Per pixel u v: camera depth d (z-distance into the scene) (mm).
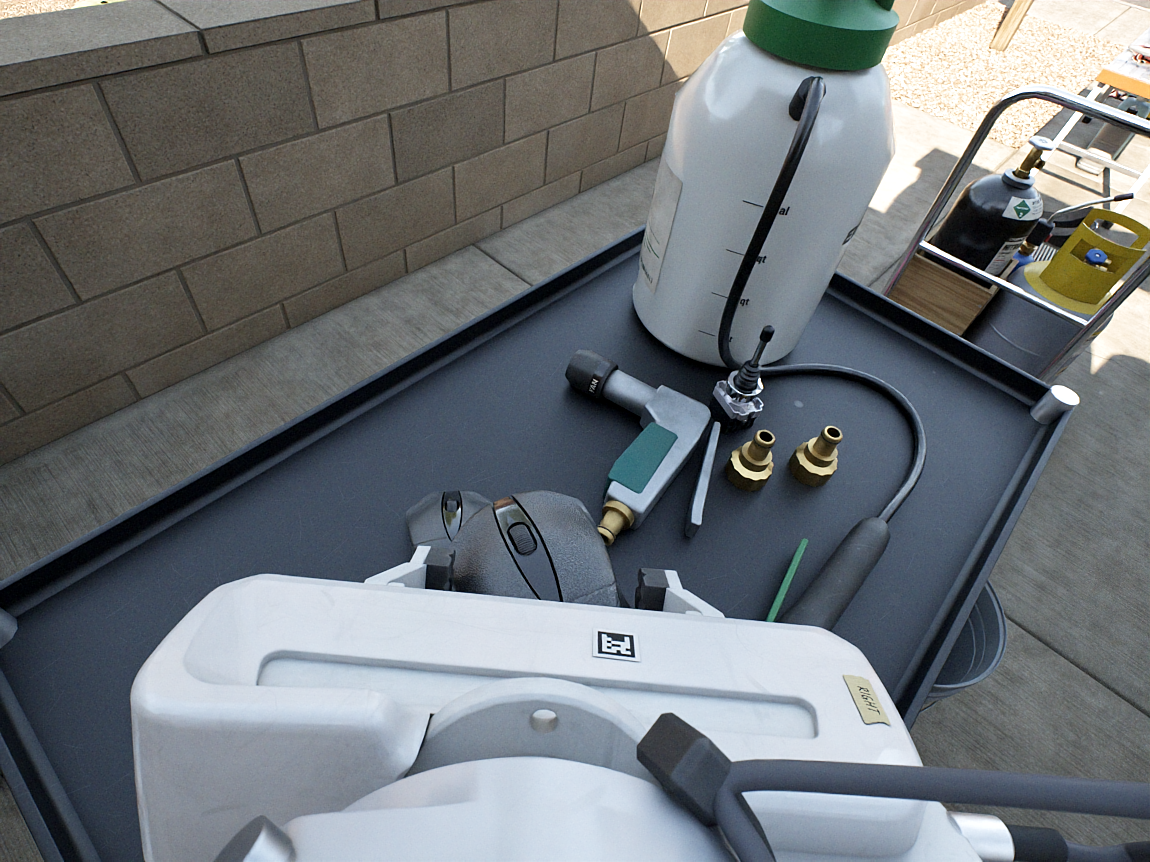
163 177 1312
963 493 527
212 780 132
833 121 429
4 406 1337
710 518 483
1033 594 1469
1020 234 1440
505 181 2078
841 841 139
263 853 82
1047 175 2971
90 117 1158
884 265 2312
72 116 1138
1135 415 1921
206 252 1468
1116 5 5317
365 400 515
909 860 141
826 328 651
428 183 1840
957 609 439
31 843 980
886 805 139
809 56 417
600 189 2442
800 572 461
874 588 459
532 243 2160
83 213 1239
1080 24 4794
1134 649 1405
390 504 461
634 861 87
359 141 1595
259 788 133
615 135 2376
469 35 1653
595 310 630
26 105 1083
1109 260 1412
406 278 1966
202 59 1240
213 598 177
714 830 102
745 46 446
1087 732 1273
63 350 1359
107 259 1319
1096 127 3441
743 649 187
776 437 545
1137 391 1997
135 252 1352
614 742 141
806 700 169
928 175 2833
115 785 333
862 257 2331
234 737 130
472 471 488
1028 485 511
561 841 87
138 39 1148
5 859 964
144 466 1432
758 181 449
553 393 550
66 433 1471
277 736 130
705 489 471
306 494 459
